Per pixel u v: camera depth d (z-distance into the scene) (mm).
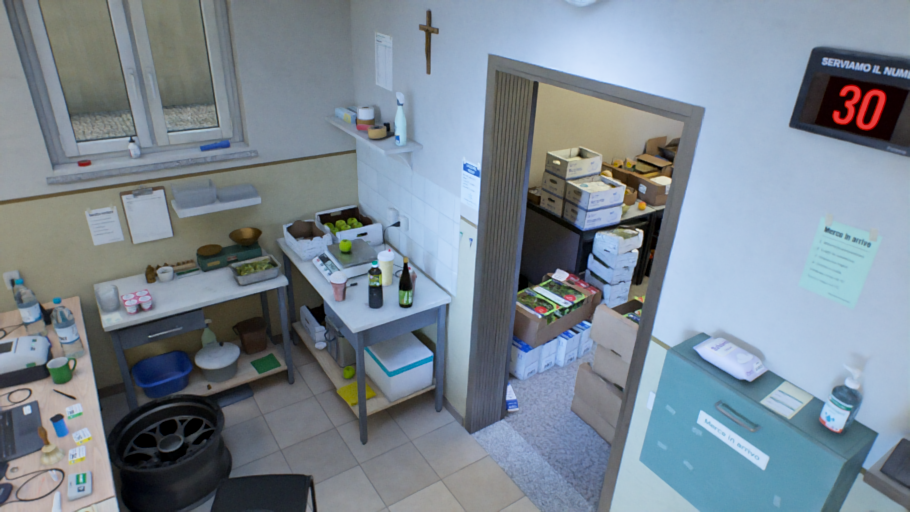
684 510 2166
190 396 3198
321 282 3321
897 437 1489
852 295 1500
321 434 3416
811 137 1496
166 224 3389
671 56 1777
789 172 1562
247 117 3419
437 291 3290
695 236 1853
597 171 4592
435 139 3034
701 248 1845
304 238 3809
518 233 2988
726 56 1634
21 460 2213
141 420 3091
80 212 3123
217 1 3171
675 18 1737
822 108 1412
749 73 1591
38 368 2588
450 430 3491
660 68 1819
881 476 1281
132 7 2946
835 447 1470
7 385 2556
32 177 2936
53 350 2809
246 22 3209
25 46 2787
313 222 3774
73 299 3213
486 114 2610
